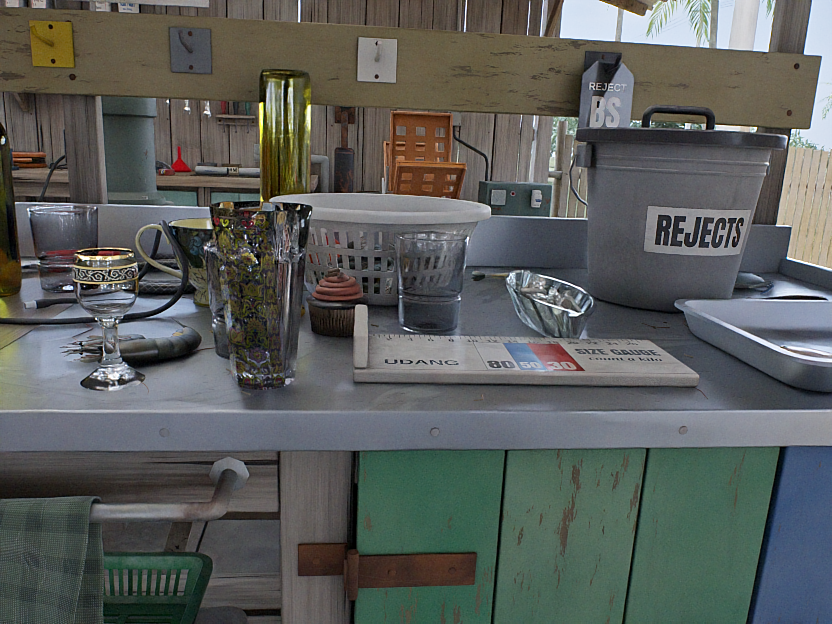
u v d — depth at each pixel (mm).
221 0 3572
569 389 567
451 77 1054
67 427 483
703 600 592
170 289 840
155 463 532
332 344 665
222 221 493
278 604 1108
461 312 816
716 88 1100
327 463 543
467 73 1055
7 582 475
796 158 4131
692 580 586
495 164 3932
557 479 547
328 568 563
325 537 559
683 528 571
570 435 525
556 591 574
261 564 1700
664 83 1090
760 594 597
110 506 475
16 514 462
